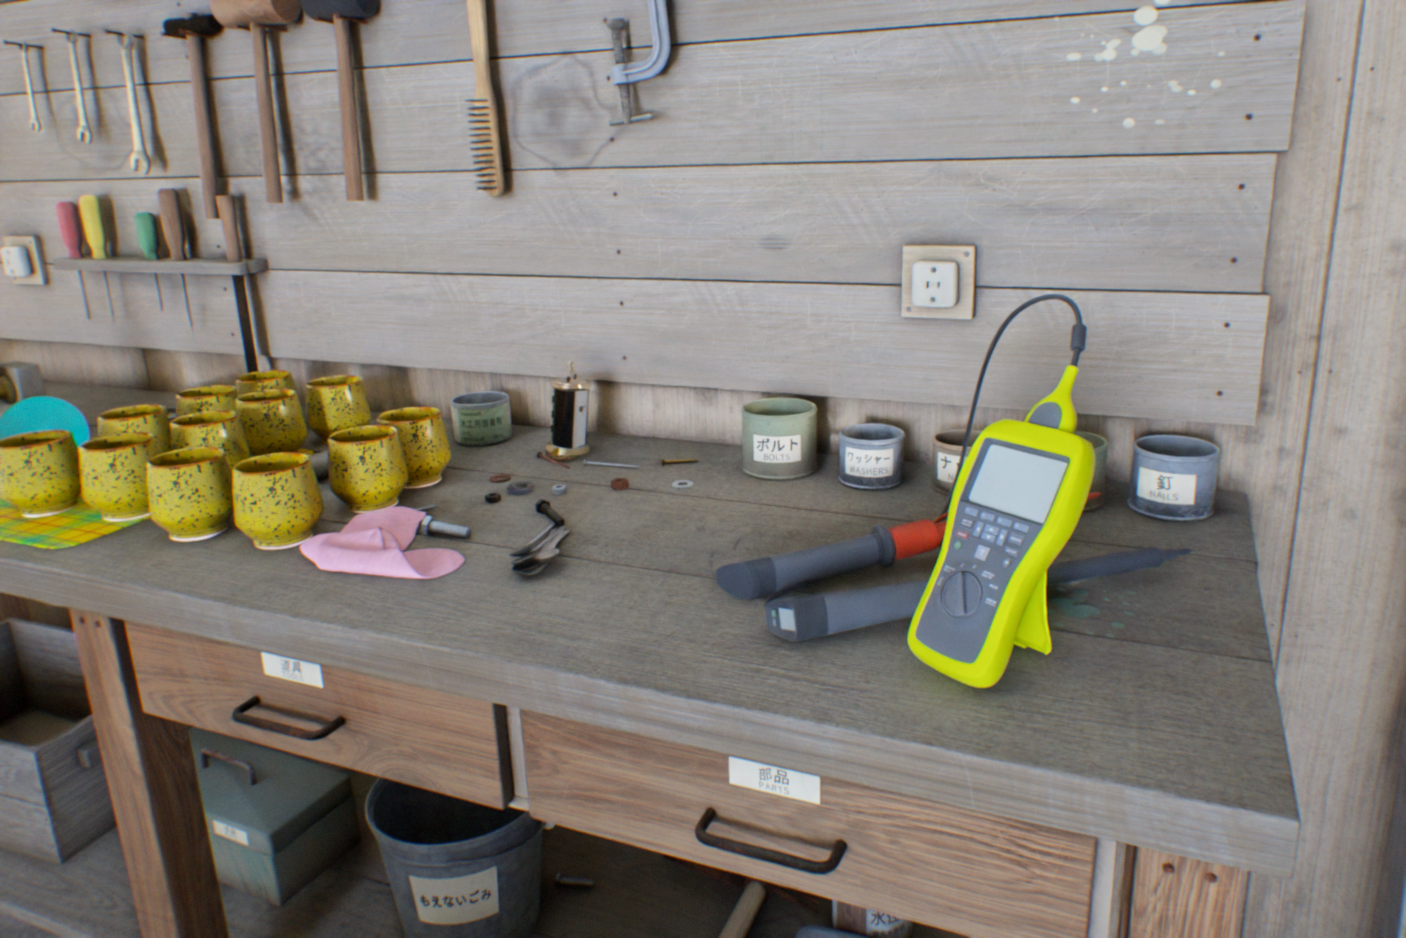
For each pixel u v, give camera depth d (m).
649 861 1.544
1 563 1.066
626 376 1.402
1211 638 0.817
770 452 1.219
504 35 1.340
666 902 1.460
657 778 0.837
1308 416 1.101
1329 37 1.003
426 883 1.287
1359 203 1.029
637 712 0.777
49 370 1.930
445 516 1.147
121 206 1.709
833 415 1.317
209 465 1.086
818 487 1.201
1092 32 1.066
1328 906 1.228
